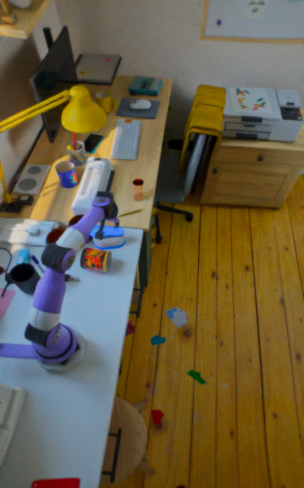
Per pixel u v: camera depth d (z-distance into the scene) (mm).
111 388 942
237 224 2266
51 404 916
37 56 1581
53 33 1740
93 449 853
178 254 2113
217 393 1626
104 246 1210
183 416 1565
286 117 1749
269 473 1438
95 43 1881
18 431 876
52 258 718
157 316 1861
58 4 1744
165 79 1987
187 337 1791
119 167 1519
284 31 1730
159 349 1752
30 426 883
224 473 1434
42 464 834
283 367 1702
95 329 1044
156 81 1904
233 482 1417
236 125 1795
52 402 919
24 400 921
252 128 1801
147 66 1969
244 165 1980
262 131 1811
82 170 1504
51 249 725
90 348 1009
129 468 1079
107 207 843
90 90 1906
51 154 1567
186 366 1702
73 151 1434
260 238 2195
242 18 1696
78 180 1452
